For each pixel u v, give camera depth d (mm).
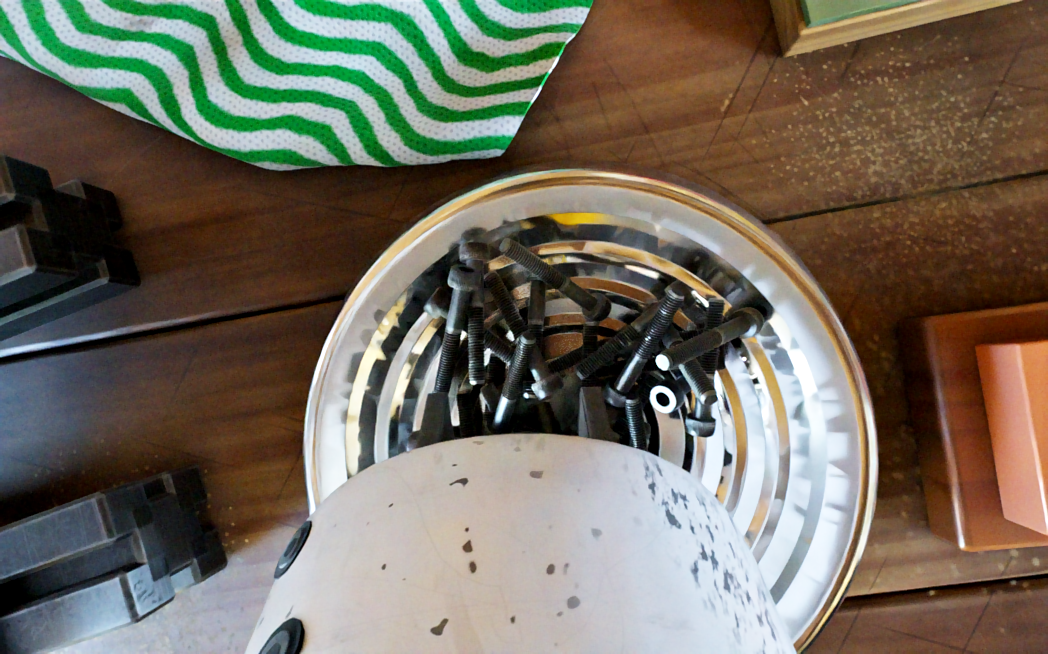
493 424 150
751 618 58
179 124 173
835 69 170
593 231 151
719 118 172
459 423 156
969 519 146
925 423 155
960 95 166
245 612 181
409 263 150
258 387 184
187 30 179
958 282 164
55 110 196
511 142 179
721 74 173
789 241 169
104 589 143
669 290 140
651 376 151
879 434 164
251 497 183
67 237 164
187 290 188
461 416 155
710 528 67
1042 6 164
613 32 177
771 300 141
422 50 179
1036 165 163
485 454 70
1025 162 163
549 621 50
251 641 62
